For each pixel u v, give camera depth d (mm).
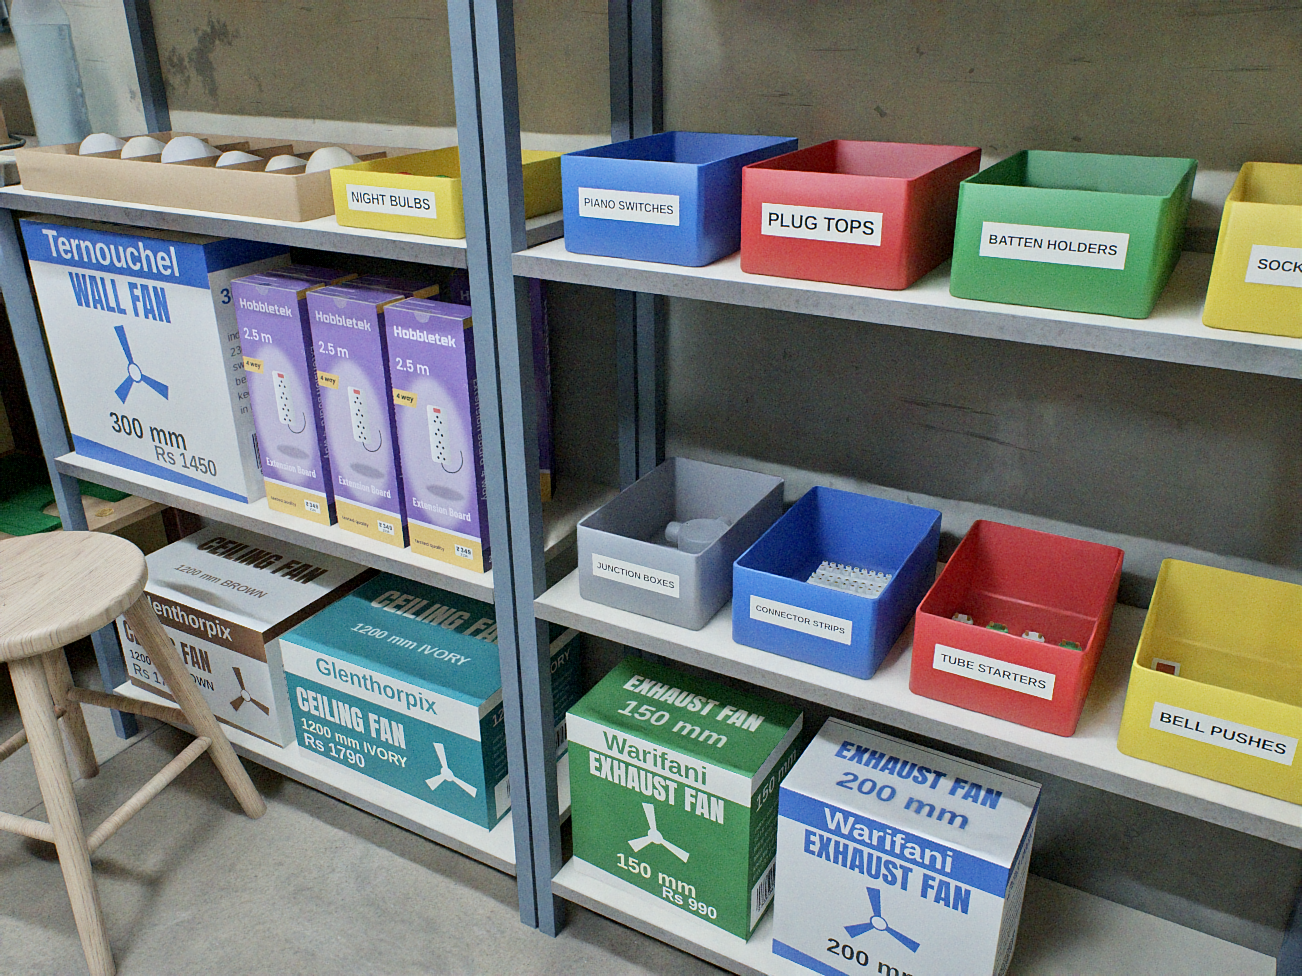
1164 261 829
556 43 1267
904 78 1090
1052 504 1173
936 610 1058
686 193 950
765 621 1075
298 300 1243
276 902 1453
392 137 1437
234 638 1549
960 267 855
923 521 1191
